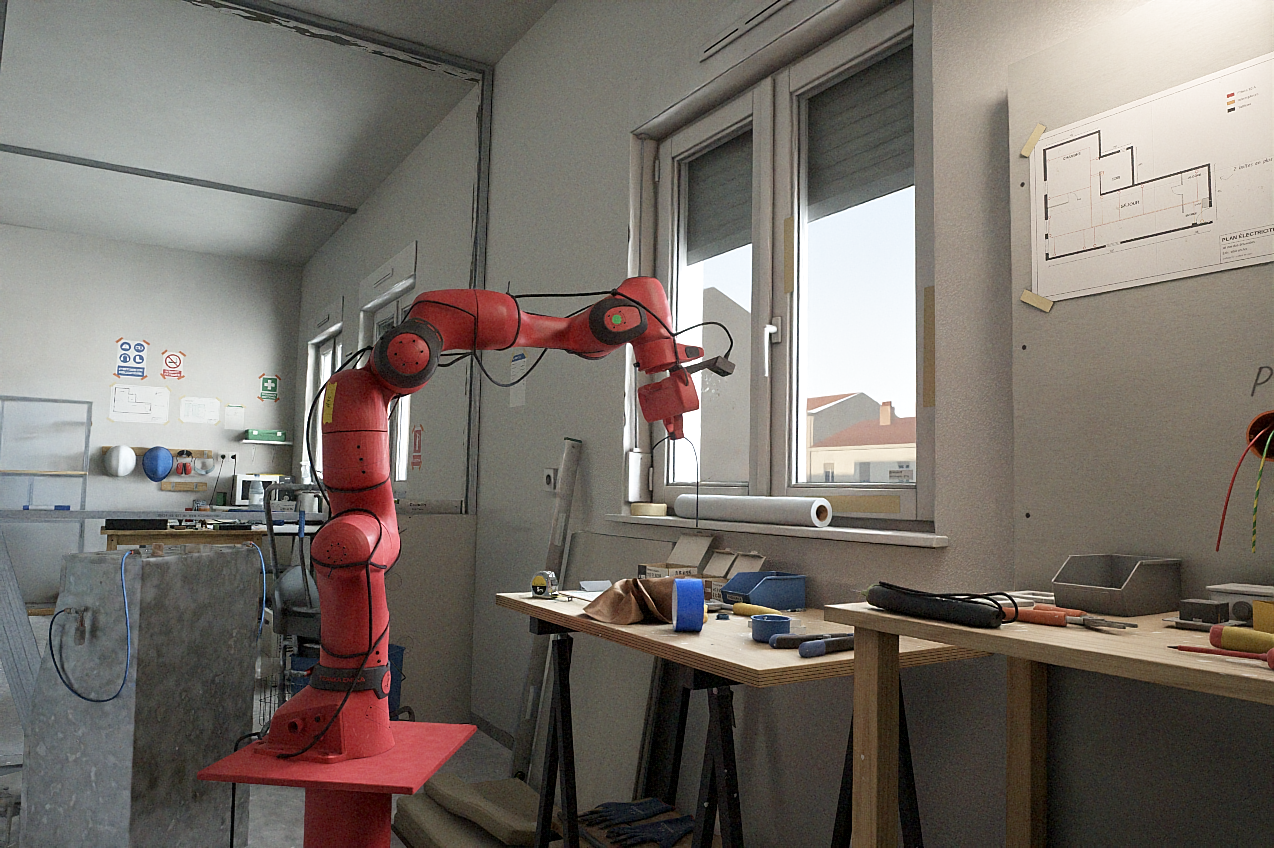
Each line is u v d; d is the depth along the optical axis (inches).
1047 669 55.20
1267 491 45.12
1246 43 47.06
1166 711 48.78
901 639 60.53
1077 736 53.19
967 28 66.49
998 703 60.91
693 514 92.42
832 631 63.55
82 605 78.77
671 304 106.31
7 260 252.22
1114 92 53.52
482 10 134.76
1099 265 53.77
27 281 254.71
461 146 164.92
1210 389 47.85
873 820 45.56
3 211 240.26
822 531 74.46
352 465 55.29
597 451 112.57
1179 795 47.85
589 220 118.28
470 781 115.72
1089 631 40.08
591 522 112.83
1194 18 49.53
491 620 139.01
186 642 83.48
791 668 50.49
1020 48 62.38
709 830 58.55
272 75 157.47
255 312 289.20
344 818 53.13
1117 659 34.00
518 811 96.22
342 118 175.93
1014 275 58.99
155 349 272.47
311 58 150.93
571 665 106.48
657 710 97.33
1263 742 44.48
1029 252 58.09
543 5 133.05
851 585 73.57
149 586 78.66
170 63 153.13
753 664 50.68
